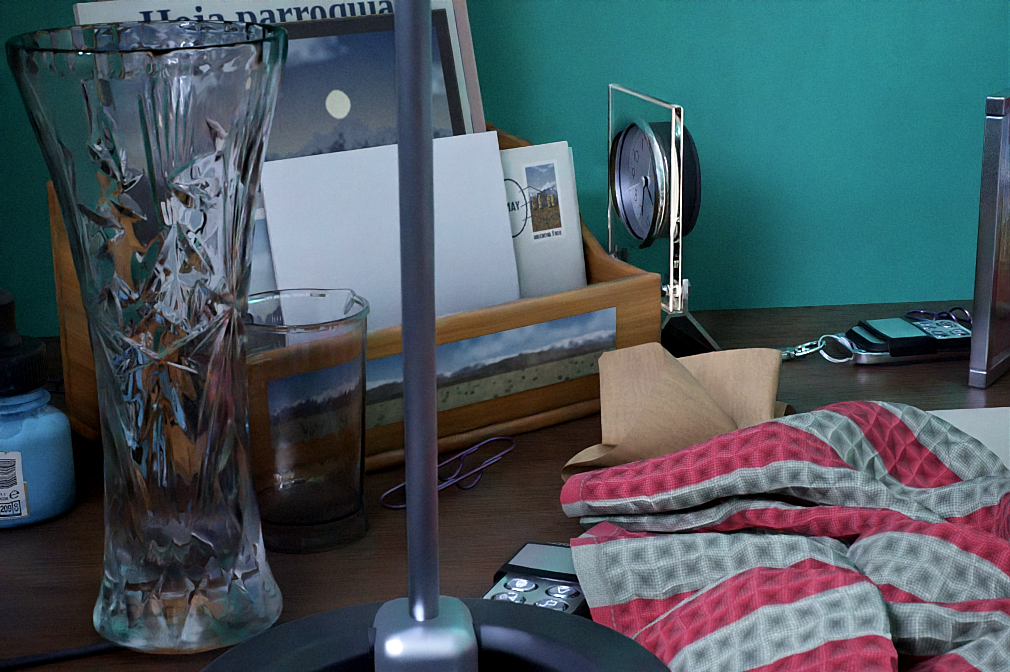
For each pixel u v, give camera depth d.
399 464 0.756
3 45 0.945
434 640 0.501
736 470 0.628
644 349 0.738
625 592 0.586
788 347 0.904
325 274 0.758
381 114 0.853
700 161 0.999
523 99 0.980
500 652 0.542
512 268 0.815
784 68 0.989
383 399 0.742
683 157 0.883
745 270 1.020
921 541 0.565
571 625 0.545
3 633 0.603
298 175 0.750
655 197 0.876
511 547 0.669
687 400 0.715
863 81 0.996
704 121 0.993
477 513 0.703
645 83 0.984
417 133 0.438
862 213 1.017
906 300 1.035
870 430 0.654
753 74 0.988
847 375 0.872
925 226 1.023
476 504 0.713
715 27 0.979
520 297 0.818
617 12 0.971
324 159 0.757
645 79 0.983
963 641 0.501
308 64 0.831
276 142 0.820
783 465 0.618
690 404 0.715
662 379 0.712
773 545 0.574
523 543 0.673
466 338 0.762
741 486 0.626
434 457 0.485
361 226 0.768
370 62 0.851
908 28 0.990
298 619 0.552
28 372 0.690
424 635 0.502
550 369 0.795
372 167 0.771
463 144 0.799
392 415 0.747
